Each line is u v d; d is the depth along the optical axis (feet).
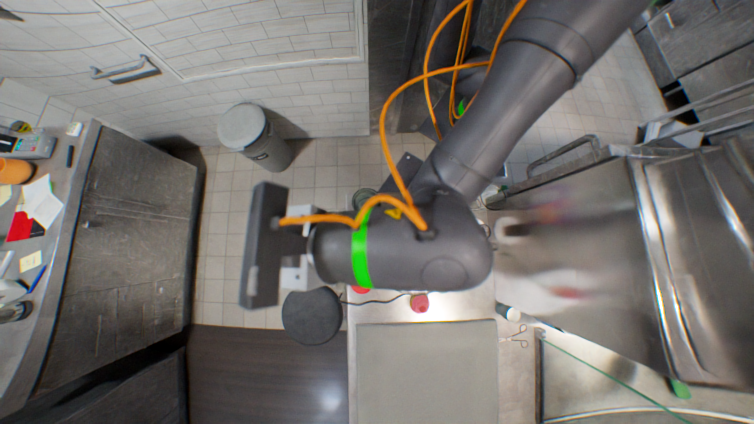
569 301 1.101
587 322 0.969
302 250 0.741
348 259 0.650
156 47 2.468
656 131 4.891
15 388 1.942
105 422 2.664
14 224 2.318
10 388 1.921
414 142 5.499
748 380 0.546
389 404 1.741
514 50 0.624
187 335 4.724
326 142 5.575
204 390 4.459
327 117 4.711
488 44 2.776
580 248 1.042
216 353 4.633
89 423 2.508
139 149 3.477
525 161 5.317
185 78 3.160
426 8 2.305
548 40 0.539
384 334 1.838
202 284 4.963
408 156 5.346
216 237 5.180
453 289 0.594
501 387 1.764
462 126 0.811
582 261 1.027
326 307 2.893
